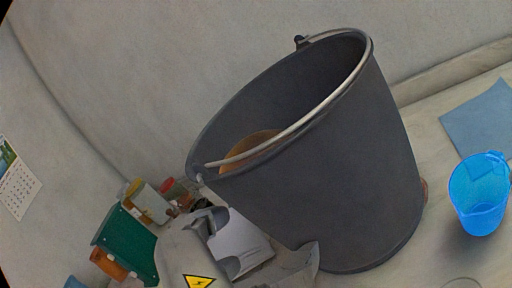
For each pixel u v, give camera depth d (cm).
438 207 35.9
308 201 27.0
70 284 61.3
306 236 31.0
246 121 49.2
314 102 50.1
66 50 74.5
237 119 48.3
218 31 61.2
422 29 48.5
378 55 55.8
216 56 65.9
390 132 28.2
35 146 81.7
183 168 98.7
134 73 75.1
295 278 15.8
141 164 105.1
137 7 60.0
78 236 87.8
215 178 26.0
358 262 34.8
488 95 41.8
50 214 79.8
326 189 26.3
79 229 89.5
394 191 30.1
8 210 61.5
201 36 63.0
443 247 30.6
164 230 92.7
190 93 75.4
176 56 68.3
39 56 79.6
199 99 76.1
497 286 19.9
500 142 33.6
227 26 59.9
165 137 90.2
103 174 109.1
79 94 88.0
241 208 30.9
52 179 85.7
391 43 53.0
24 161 75.1
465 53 47.3
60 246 78.5
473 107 43.4
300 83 48.5
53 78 86.1
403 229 33.8
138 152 100.3
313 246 19.8
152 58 70.2
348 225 29.6
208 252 15.4
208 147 42.8
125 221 69.1
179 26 62.1
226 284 13.1
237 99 48.1
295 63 46.4
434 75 52.3
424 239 33.8
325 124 23.4
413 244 34.6
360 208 28.6
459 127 43.0
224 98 73.9
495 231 25.6
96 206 100.7
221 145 45.2
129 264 63.6
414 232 36.0
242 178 25.8
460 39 46.4
